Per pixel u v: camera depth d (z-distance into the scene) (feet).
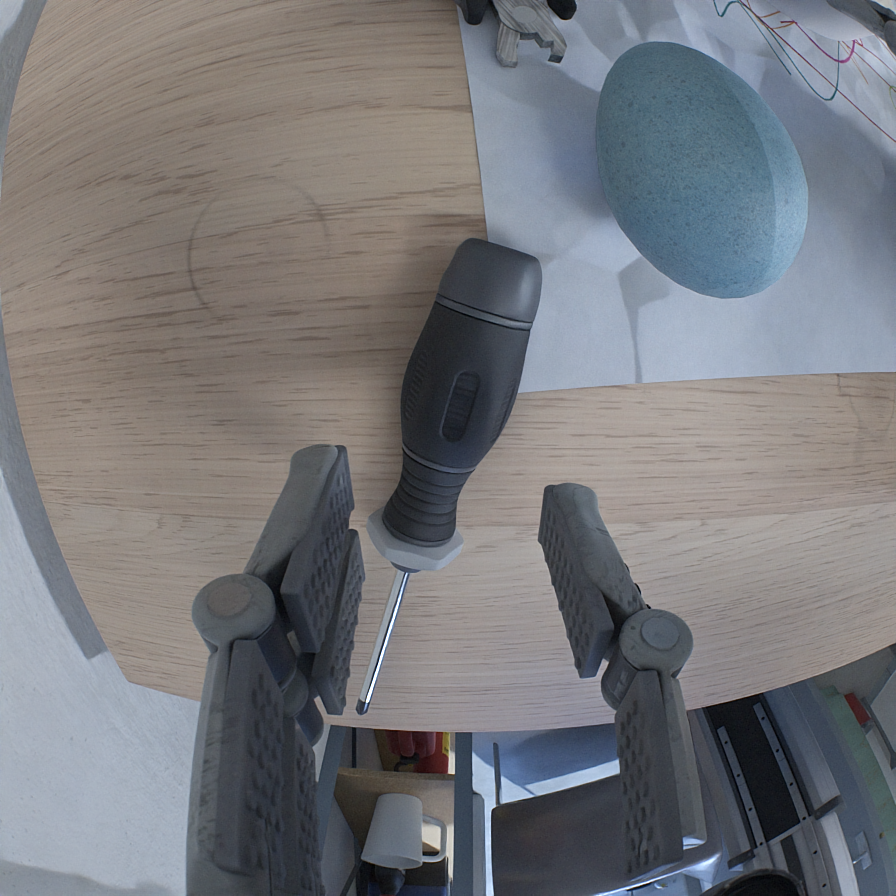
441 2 0.352
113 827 0.685
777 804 1.128
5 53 0.294
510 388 0.449
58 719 0.661
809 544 0.608
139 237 0.456
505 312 0.401
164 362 0.518
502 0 0.326
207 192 0.440
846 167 0.382
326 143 0.423
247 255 0.471
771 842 0.996
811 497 0.574
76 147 0.396
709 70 0.246
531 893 3.049
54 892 0.314
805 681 3.565
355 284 0.484
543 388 0.522
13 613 0.613
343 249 0.470
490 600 0.641
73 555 0.650
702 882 6.006
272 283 0.483
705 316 0.482
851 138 0.361
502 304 0.397
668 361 0.505
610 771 5.565
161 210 0.445
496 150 0.424
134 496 0.594
